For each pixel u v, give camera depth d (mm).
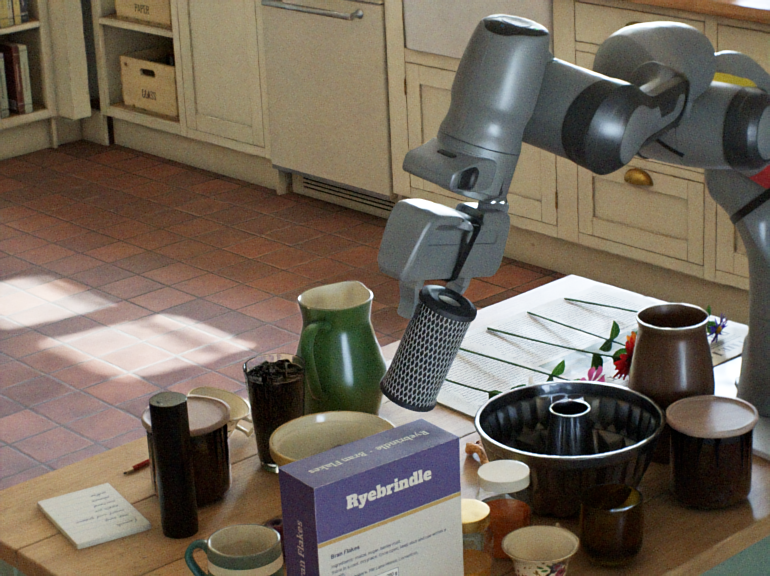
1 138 7020
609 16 5035
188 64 6575
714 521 2366
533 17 5225
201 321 5288
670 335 2460
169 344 5131
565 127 1917
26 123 7022
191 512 2392
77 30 6942
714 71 2226
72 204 6437
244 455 2631
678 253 5080
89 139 7228
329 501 1919
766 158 2253
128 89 6980
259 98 6316
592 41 5107
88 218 6273
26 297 5554
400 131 5815
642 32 2136
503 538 2233
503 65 1868
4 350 5149
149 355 5060
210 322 5277
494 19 1892
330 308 2721
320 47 5981
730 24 4729
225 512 2464
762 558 2450
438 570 2037
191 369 4951
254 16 6215
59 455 4470
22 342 5201
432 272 1913
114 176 6740
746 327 2994
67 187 6640
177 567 2324
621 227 5216
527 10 5235
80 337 5215
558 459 2312
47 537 2419
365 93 5875
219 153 6664
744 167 2253
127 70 6952
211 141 6594
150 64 6826
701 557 2290
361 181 6008
